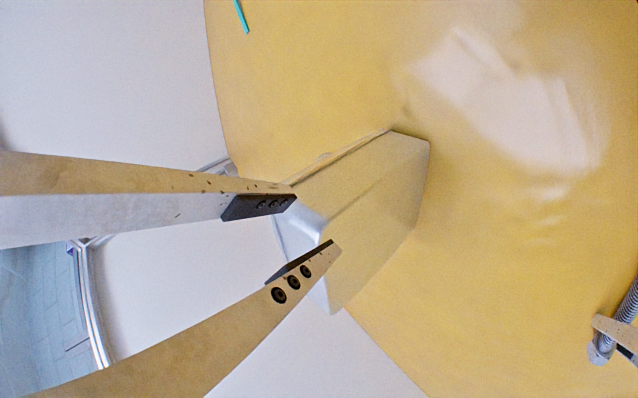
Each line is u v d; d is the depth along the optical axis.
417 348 0.286
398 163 0.116
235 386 0.344
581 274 0.062
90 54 0.222
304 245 0.099
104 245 0.489
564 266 0.075
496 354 0.146
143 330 0.377
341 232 0.097
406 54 0.119
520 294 0.113
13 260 0.561
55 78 0.185
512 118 0.083
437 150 0.140
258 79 0.299
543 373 0.088
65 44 0.161
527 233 0.099
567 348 0.067
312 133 0.260
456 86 0.104
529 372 0.105
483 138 0.105
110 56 0.261
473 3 0.063
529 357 0.107
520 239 0.105
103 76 0.277
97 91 0.287
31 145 0.203
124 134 0.405
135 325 0.379
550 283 0.086
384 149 0.131
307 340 0.427
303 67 0.209
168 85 0.413
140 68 0.333
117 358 0.311
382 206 0.118
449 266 0.174
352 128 0.202
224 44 0.334
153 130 0.462
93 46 0.216
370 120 0.179
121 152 0.426
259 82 0.301
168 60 0.368
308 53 0.192
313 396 0.347
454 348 0.207
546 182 0.078
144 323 0.388
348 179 0.109
